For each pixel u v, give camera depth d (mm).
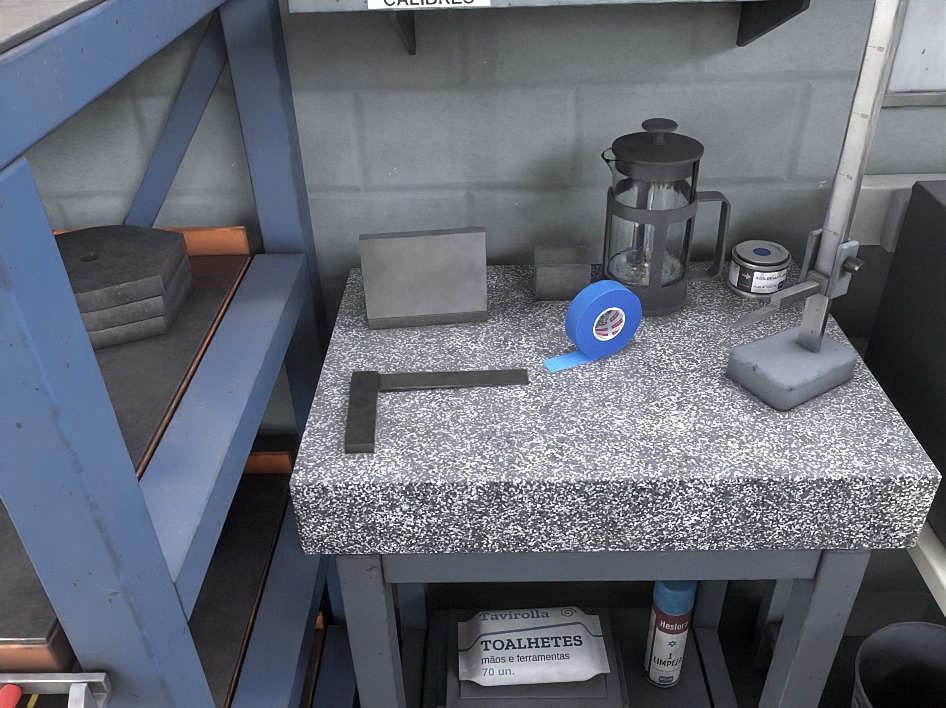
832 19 1034
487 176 1155
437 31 1047
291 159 1061
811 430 840
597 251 1219
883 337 1055
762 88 1083
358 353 983
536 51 1059
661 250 985
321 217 1193
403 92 1091
